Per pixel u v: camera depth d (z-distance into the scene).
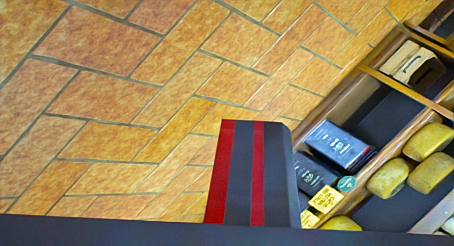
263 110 2.201
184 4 1.428
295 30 1.905
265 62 1.930
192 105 1.817
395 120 2.855
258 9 1.666
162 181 2.072
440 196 2.725
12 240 0.074
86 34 1.279
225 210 0.100
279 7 1.733
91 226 0.077
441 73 2.788
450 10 2.794
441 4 2.649
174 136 1.887
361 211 2.848
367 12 2.177
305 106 2.458
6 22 1.112
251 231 0.078
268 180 0.111
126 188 1.930
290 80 2.170
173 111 1.767
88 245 0.074
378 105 2.896
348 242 0.077
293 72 2.132
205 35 1.585
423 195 2.754
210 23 1.559
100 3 1.239
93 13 1.246
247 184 0.109
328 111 2.509
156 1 1.352
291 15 1.815
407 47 2.469
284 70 2.069
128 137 1.705
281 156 0.122
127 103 1.575
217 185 0.108
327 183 2.510
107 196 1.883
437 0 2.577
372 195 2.807
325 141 2.516
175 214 2.378
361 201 2.732
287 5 1.755
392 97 2.877
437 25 2.830
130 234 0.076
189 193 2.314
